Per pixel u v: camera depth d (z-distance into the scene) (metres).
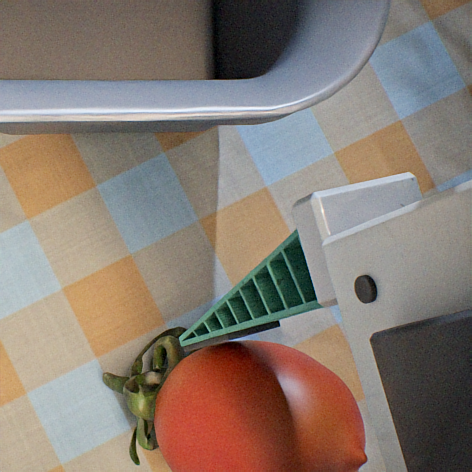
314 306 0.276
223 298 0.322
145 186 0.406
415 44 0.413
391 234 0.226
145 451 0.396
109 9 0.409
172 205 0.405
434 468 0.204
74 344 0.400
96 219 0.404
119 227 0.404
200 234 0.404
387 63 0.412
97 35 0.407
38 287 0.402
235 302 0.320
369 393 0.244
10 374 0.398
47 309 0.401
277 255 0.289
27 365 0.398
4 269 0.402
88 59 0.407
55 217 0.404
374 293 0.234
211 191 0.406
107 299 0.401
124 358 0.399
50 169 0.406
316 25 0.283
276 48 0.316
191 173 0.407
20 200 0.405
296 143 0.409
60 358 0.399
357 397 0.399
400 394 0.209
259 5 0.332
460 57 0.413
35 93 0.272
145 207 0.405
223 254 0.404
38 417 0.397
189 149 0.408
